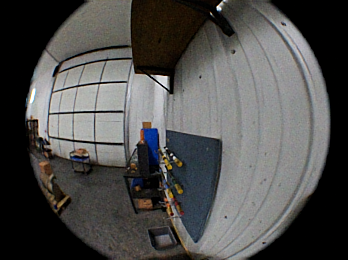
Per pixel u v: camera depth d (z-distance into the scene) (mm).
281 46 64
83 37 1325
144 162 1231
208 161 312
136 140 3370
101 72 2798
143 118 3503
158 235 666
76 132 2386
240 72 217
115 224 657
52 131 1629
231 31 166
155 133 1674
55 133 1752
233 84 235
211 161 296
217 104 327
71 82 2169
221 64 289
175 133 692
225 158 284
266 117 156
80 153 1845
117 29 1967
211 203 304
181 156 569
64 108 2077
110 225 581
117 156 3031
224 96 295
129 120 3322
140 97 3475
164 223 969
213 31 282
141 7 177
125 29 2131
